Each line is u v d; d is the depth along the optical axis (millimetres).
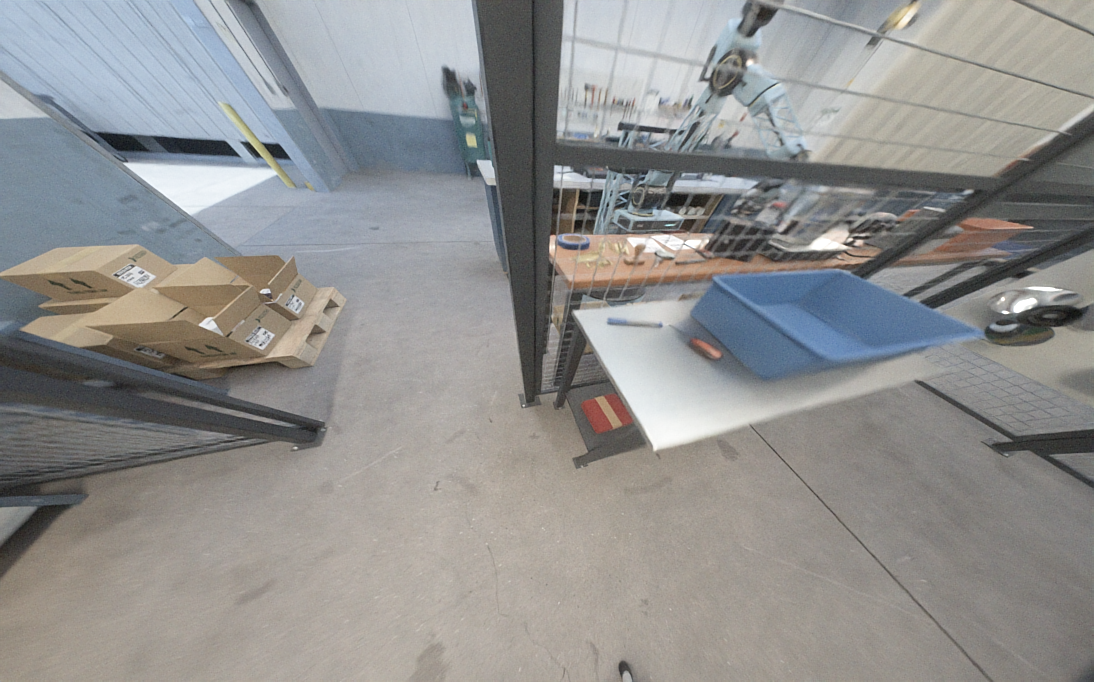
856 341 573
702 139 5417
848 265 870
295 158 3165
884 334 542
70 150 1273
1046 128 495
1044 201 719
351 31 3476
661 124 5358
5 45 3015
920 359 548
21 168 1120
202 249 1770
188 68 3441
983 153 495
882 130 416
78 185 1273
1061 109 462
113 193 1391
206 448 892
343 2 3271
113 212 1374
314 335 1450
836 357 349
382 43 3623
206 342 1027
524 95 254
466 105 4002
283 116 2964
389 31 3547
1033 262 1095
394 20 3478
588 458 814
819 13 4407
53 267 958
